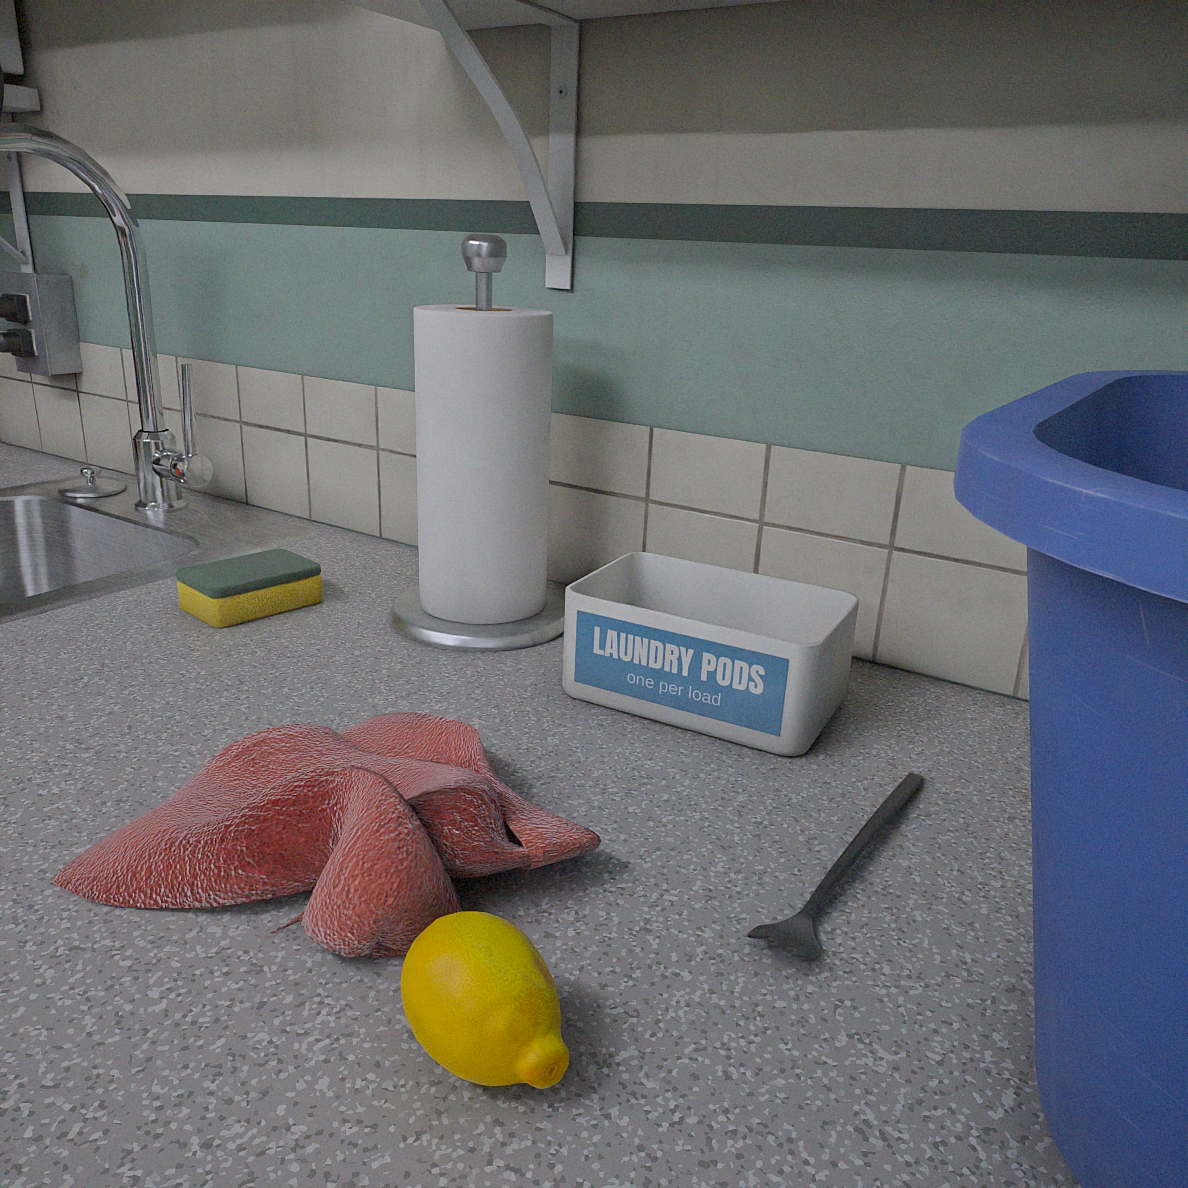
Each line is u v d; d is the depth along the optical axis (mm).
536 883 455
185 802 469
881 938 429
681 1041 368
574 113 728
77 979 384
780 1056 363
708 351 727
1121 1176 287
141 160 1010
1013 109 581
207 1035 360
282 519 1004
